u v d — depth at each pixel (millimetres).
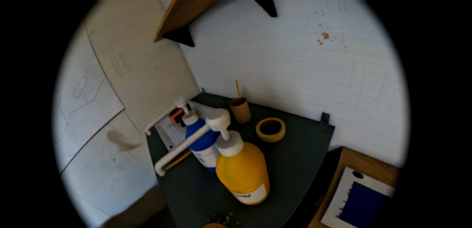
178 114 622
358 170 256
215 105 735
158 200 1009
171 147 505
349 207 190
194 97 972
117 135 671
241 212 251
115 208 685
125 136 716
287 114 477
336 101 301
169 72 826
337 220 183
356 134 287
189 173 395
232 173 182
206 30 518
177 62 841
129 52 588
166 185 374
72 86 360
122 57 567
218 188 323
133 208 822
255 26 348
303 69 331
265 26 324
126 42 548
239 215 246
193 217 265
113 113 620
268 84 480
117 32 477
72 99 378
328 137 325
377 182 183
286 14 253
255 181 186
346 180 251
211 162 327
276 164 328
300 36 271
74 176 413
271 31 323
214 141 305
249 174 180
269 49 375
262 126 457
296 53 315
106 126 602
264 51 394
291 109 467
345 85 252
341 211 196
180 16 380
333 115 333
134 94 700
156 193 982
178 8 293
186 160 449
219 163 200
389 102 156
